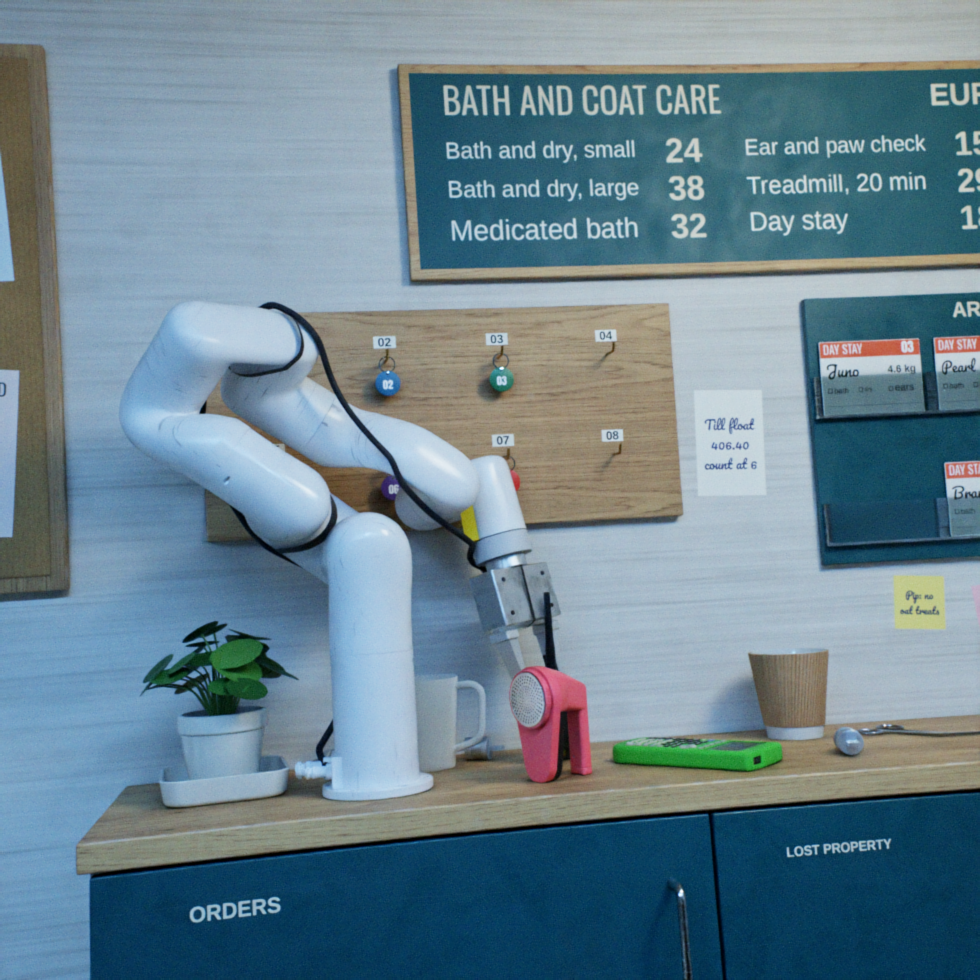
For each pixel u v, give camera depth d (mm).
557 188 1740
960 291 1841
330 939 1274
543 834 1318
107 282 1647
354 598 1387
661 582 1732
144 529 1627
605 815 1328
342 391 1666
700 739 1515
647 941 1326
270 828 1272
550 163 1742
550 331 1719
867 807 1377
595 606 1714
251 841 1268
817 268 1793
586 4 1788
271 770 1544
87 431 1626
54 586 1584
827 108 1815
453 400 1689
